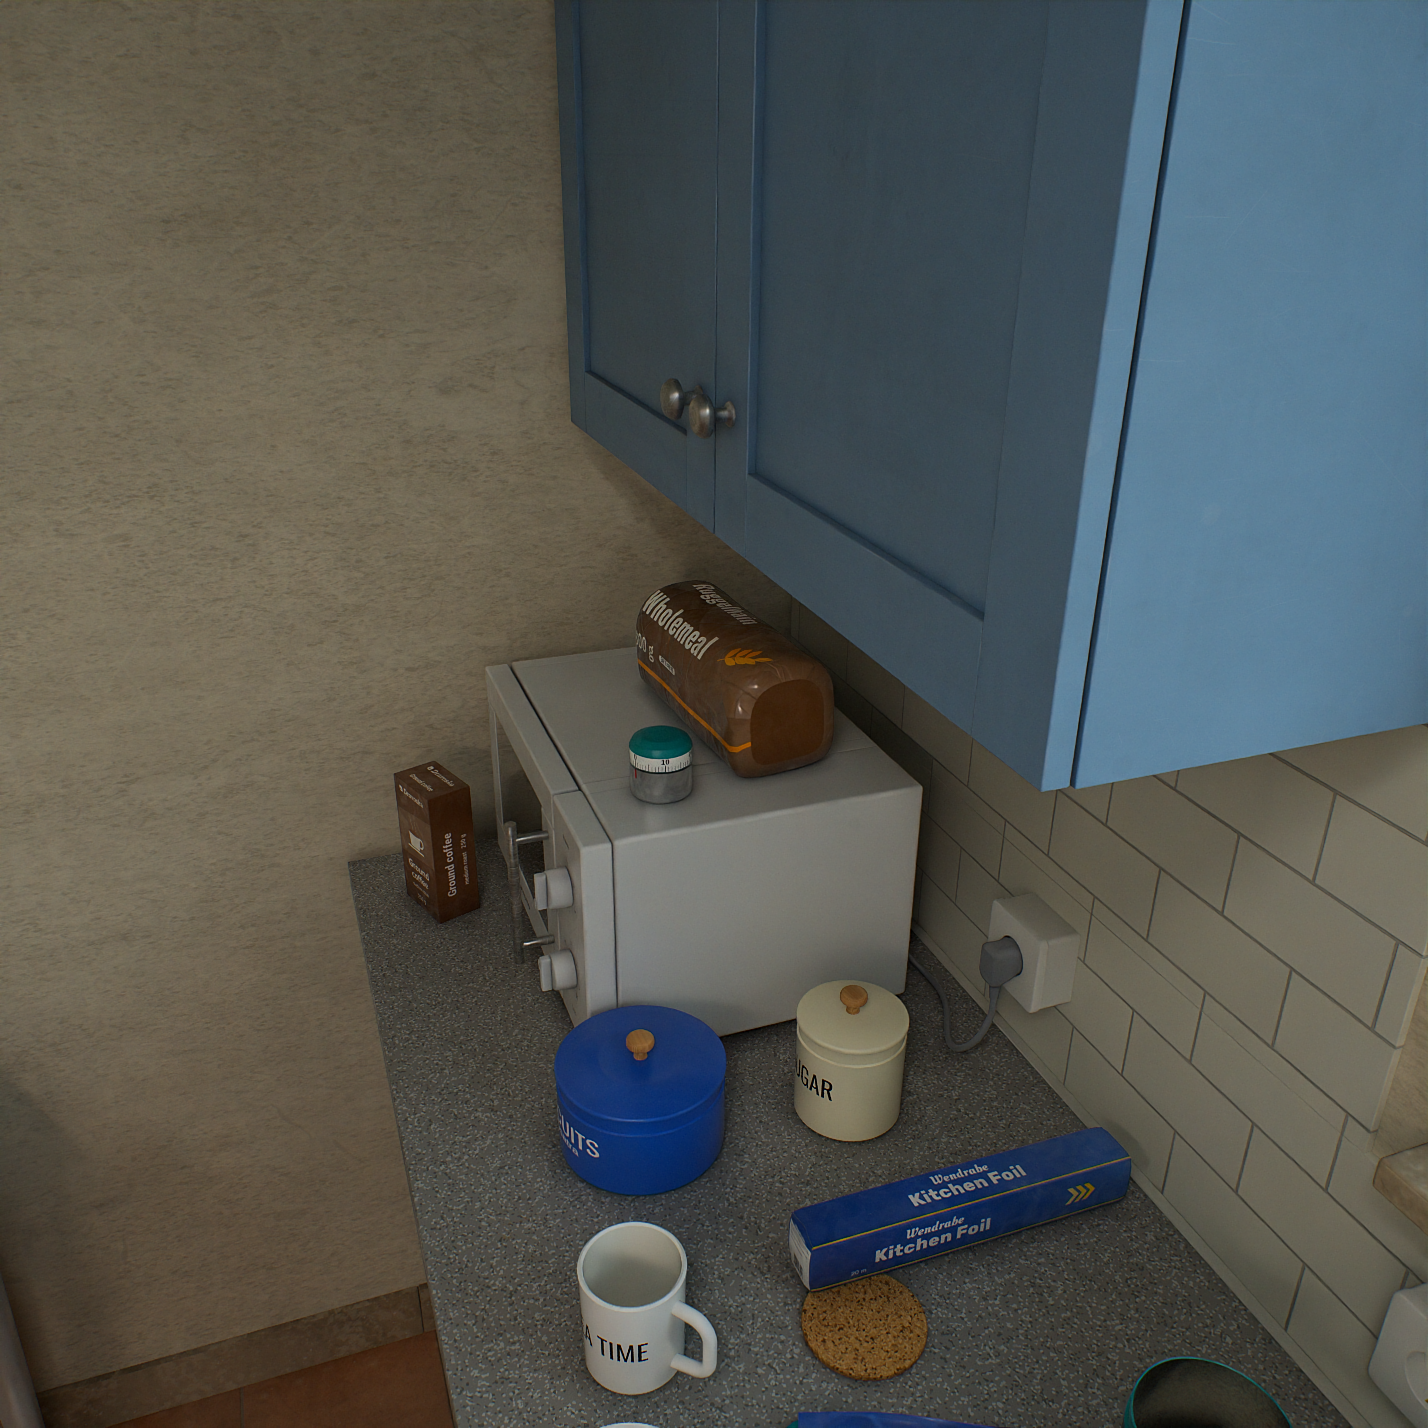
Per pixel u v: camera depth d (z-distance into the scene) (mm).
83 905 1542
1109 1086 1167
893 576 763
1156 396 568
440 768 1485
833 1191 1114
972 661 690
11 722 1426
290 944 1665
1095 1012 1172
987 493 666
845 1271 1009
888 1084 1152
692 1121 1092
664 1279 971
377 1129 1836
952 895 1404
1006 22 594
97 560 1389
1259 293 565
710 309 992
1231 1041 998
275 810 1581
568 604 1610
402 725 1596
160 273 1299
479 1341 973
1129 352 555
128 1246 1765
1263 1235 995
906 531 756
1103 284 542
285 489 1430
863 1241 1003
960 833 1367
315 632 1508
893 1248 1019
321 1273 1908
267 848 1598
